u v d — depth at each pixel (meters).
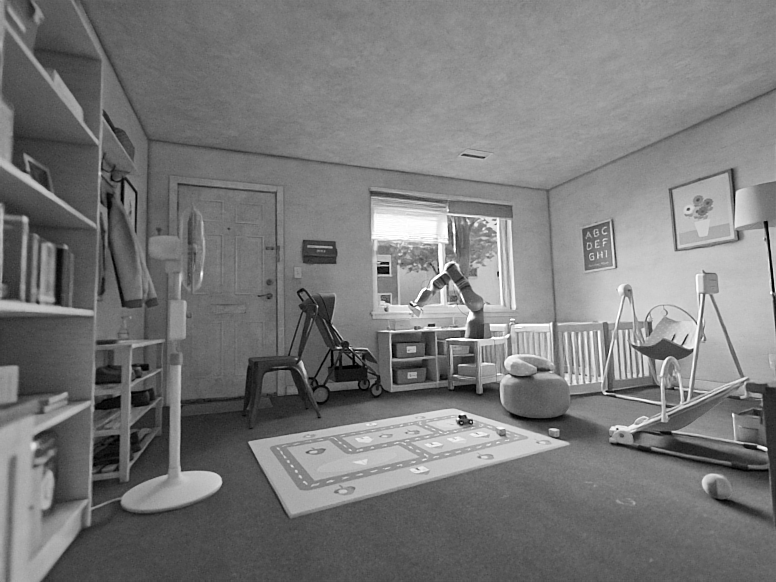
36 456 1.128
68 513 1.227
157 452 2.114
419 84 2.778
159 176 3.491
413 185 4.423
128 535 1.270
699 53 2.530
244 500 1.502
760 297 3.046
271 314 3.749
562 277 4.916
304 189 3.962
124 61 2.456
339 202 4.086
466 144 3.748
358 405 3.179
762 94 3.027
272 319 3.749
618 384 3.540
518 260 4.878
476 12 2.142
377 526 1.283
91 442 1.354
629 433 1.995
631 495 1.455
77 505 1.281
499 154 3.996
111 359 2.378
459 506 1.406
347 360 3.977
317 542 1.199
